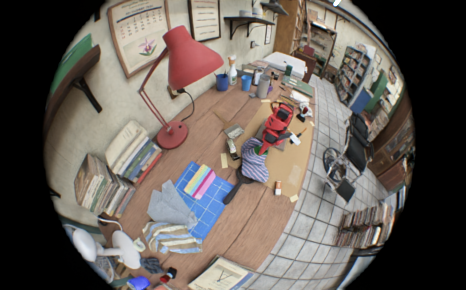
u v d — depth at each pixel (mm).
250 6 512
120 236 233
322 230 806
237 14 508
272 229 329
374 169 961
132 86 328
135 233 282
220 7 373
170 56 174
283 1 647
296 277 480
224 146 527
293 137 308
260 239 311
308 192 1114
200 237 316
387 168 617
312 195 1086
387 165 605
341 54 1959
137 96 374
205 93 757
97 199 189
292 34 1112
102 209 209
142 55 280
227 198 385
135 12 108
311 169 1273
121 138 319
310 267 523
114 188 283
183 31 146
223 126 590
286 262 664
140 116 435
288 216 351
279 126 341
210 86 794
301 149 510
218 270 221
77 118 139
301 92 788
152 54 315
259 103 692
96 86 178
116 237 219
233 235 325
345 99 2204
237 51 815
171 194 396
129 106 359
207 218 359
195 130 578
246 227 341
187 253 274
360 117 926
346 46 1524
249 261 260
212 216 364
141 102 407
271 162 479
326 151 1378
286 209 368
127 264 145
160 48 326
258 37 946
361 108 1762
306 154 494
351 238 398
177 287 153
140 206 360
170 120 627
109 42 123
